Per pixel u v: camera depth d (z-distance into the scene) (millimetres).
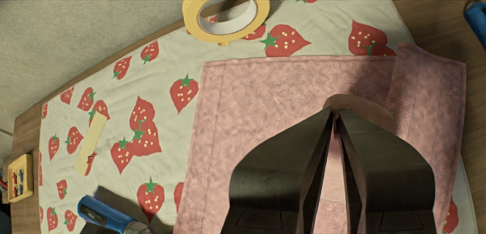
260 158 83
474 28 272
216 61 417
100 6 405
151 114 438
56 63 503
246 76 391
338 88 340
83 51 496
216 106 394
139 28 481
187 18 350
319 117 119
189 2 330
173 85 439
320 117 119
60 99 560
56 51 470
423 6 330
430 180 61
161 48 474
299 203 70
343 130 112
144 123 438
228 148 370
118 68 504
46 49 455
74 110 525
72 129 511
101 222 361
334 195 261
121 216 366
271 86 373
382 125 173
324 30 374
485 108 264
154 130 427
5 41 391
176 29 476
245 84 388
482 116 264
